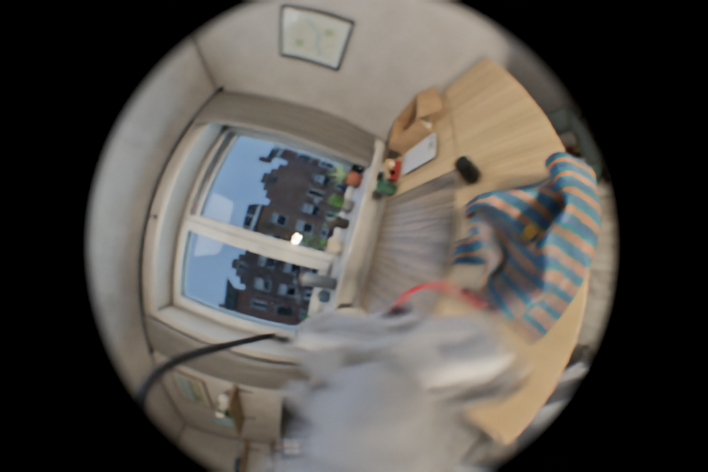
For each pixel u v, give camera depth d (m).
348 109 0.693
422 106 0.394
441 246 0.337
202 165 0.593
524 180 0.137
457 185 0.317
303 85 0.513
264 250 0.758
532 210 0.106
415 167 0.514
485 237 0.183
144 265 0.319
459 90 0.275
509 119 0.136
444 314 0.269
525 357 0.077
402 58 0.279
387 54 0.277
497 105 0.153
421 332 0.097
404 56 0.266
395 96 0.517
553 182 0.064
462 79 0.244
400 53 0.256
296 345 0.106
